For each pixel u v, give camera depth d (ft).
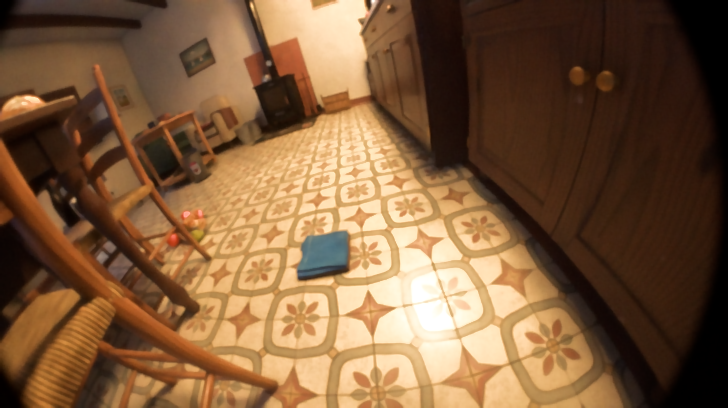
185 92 9.595
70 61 4.651
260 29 7.540
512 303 1.278
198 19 7.485
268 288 2.104
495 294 1.395
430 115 2.756
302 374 1.297
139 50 7.815
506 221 1.948
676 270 0.322
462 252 1.840
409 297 1.642
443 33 2.110
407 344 1.322
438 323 1.381
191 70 8.935
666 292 0.357
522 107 1.353
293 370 1.337
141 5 5.865
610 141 0.668
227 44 8.415
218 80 9.422
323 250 2.279
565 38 0.735
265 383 1.132
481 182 2.608
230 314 1.897
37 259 1.906
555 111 1.032
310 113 10.653
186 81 9.254
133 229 2.636
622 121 0.567
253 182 4.825
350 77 9.650
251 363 1.423
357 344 1.422
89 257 1.124
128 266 3.192
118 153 1.786
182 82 9.256
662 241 0.410
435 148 3.030
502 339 1.104
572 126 0.917
